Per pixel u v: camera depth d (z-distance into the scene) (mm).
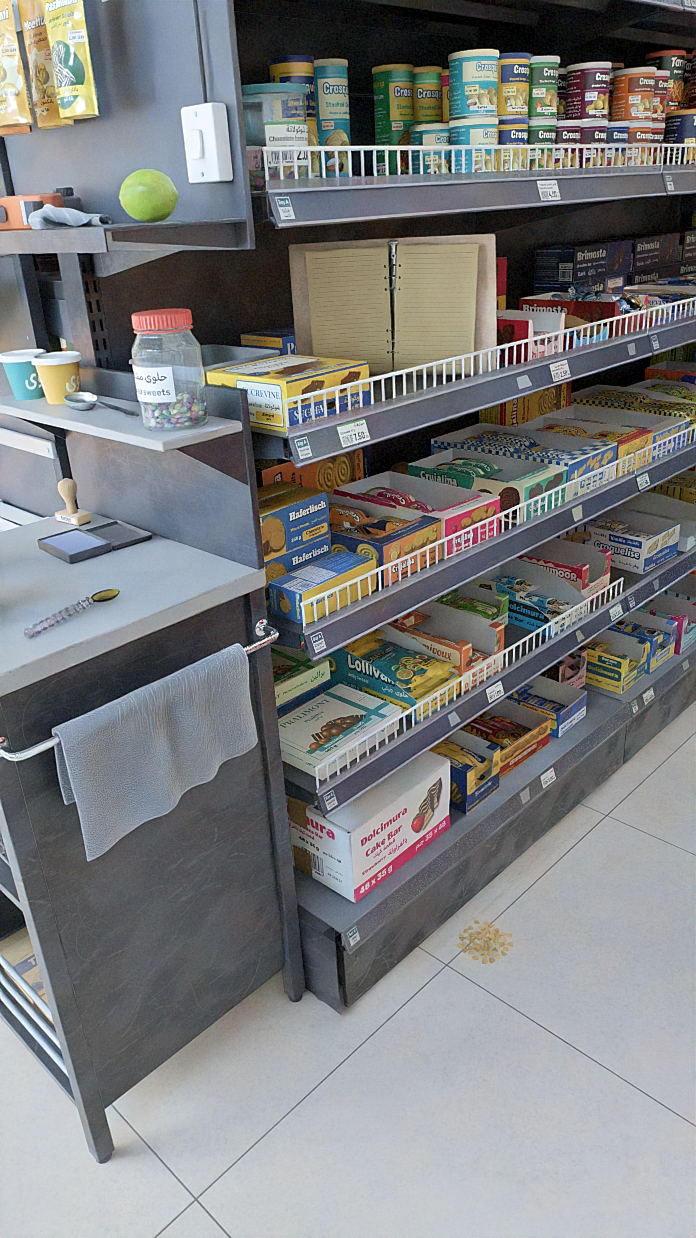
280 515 1393
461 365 1499
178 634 1225
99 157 1217
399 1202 1311
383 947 1649
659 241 2345
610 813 2093
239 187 1051
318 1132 1416
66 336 1501
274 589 1367
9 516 1781
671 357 2668
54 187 1317
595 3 1611
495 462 1882
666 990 1627
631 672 2223
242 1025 1609
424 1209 1300
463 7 1584
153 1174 1369
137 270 1441
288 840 1498
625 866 1928
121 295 1432
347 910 1590
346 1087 1485
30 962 1632
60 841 1175
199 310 1544
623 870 1917
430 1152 1376
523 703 2081
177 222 1009
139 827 1267
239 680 1241
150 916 1330
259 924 1521
